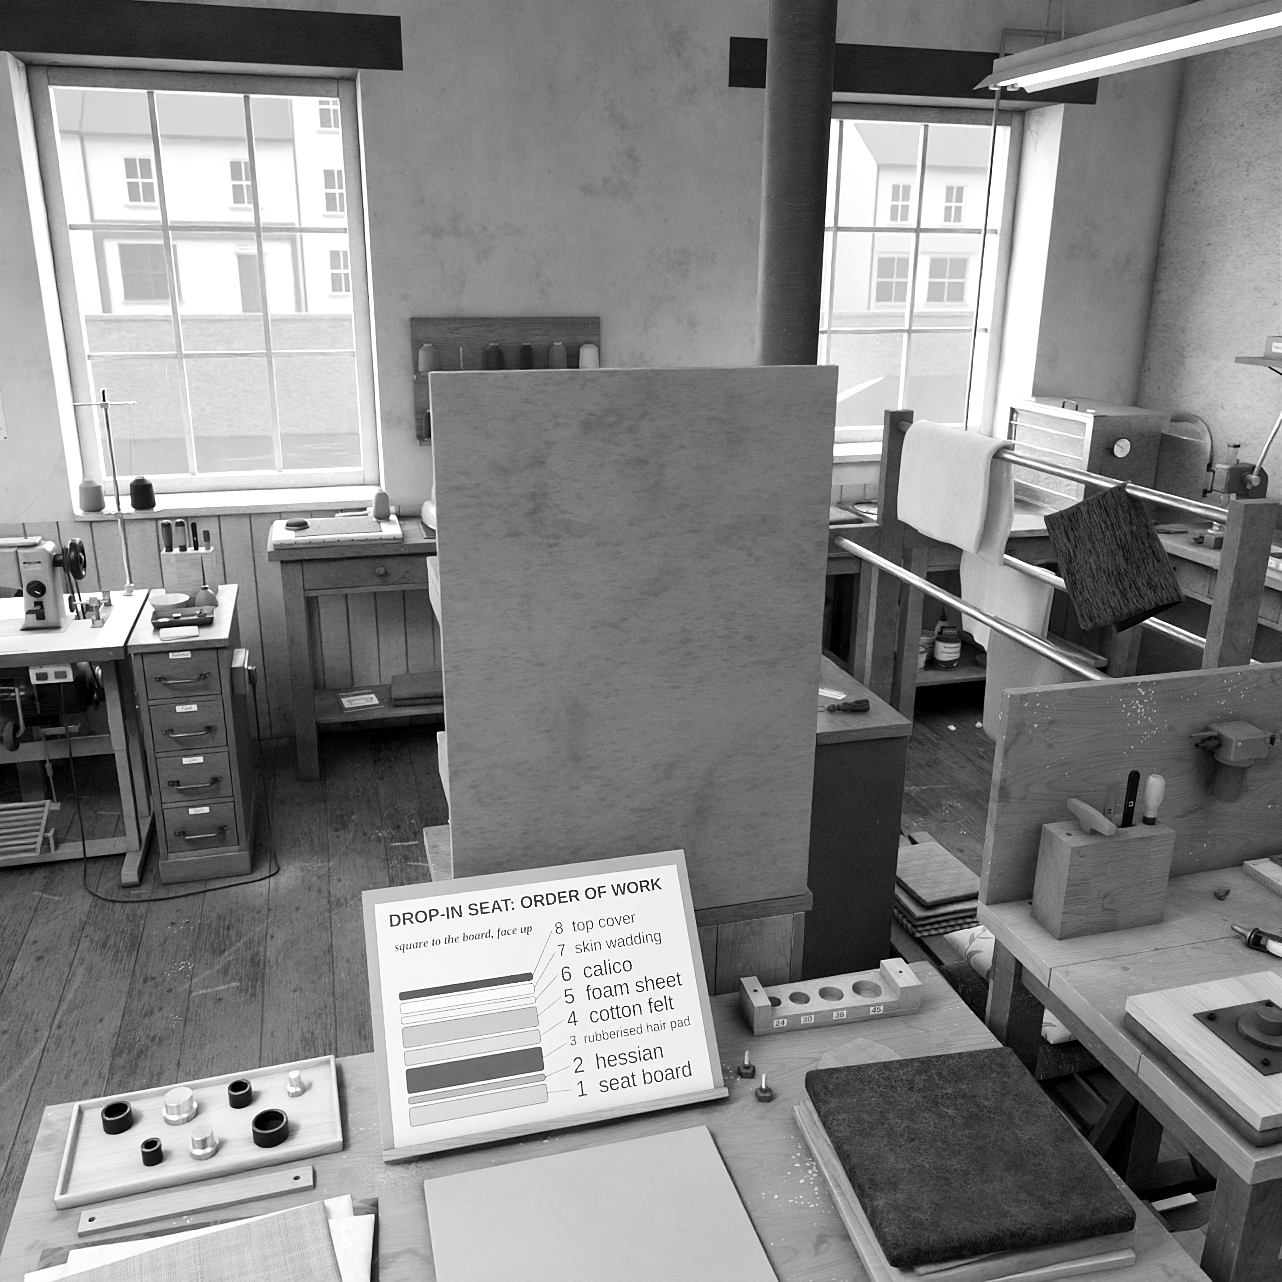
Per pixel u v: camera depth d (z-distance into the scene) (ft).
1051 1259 4.134
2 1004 9.615
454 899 5.052
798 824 5.641
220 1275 4.094
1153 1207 6.720
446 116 13.280
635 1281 4.080
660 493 4.930
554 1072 4.890
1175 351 16.081
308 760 13.676
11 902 11.131
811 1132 4.735
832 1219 4.400
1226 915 5.872
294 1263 4.145
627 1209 4.389
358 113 13.664
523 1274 4.105
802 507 5.130
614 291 14.400
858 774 8.011
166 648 10.734
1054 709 5.676
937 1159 4.350
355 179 14.030
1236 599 6.284
